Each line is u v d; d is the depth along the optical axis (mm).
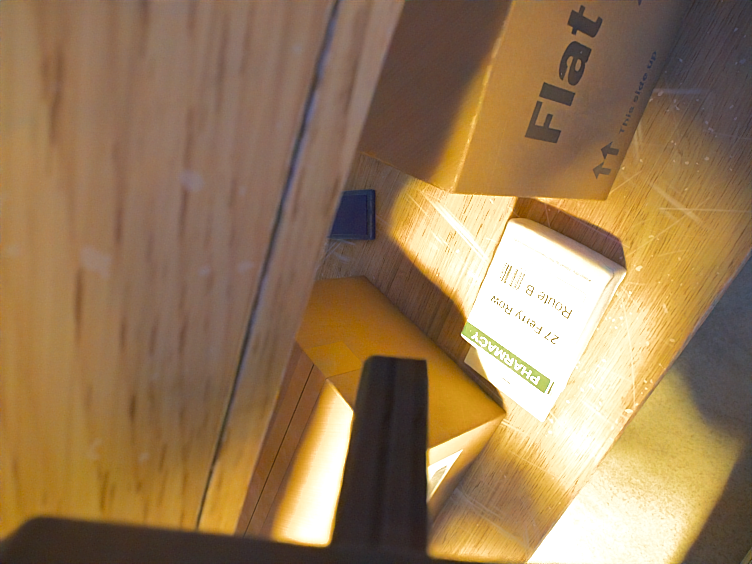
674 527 729
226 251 100
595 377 583
